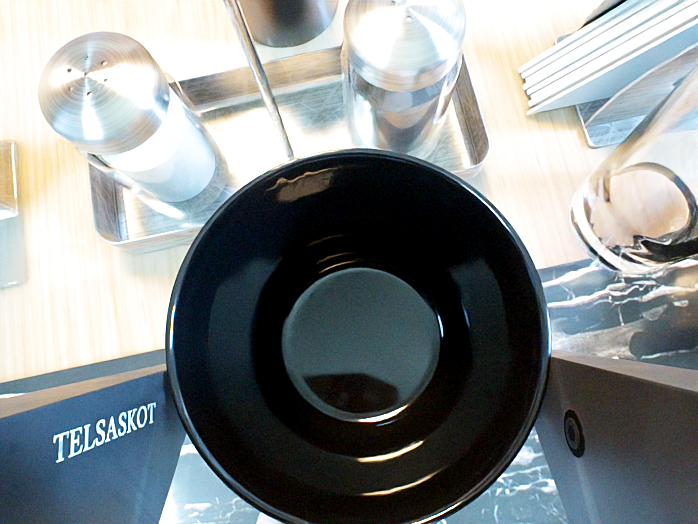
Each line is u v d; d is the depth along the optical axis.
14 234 0.213
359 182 0.120
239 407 0.126
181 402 0.099
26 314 0.205
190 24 0.230
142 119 0.140
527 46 0.219
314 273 0.191
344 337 0.187
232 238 0.116
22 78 0.228
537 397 0.096
